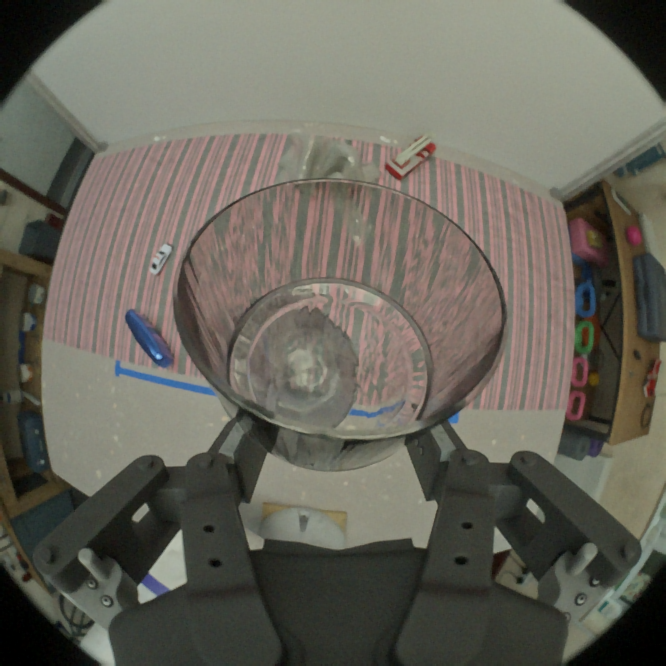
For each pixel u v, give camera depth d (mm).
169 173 570
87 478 515
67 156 1102
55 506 900
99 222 555
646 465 457
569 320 597
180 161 573
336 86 459
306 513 523
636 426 484
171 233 563
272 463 549
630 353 491
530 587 769
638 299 476
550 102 308
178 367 549
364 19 255
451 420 570
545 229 608
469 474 63
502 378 579
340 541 495
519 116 401
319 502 548
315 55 364
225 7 199
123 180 564
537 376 584
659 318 404
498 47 233
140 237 559
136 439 535
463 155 608
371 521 550
